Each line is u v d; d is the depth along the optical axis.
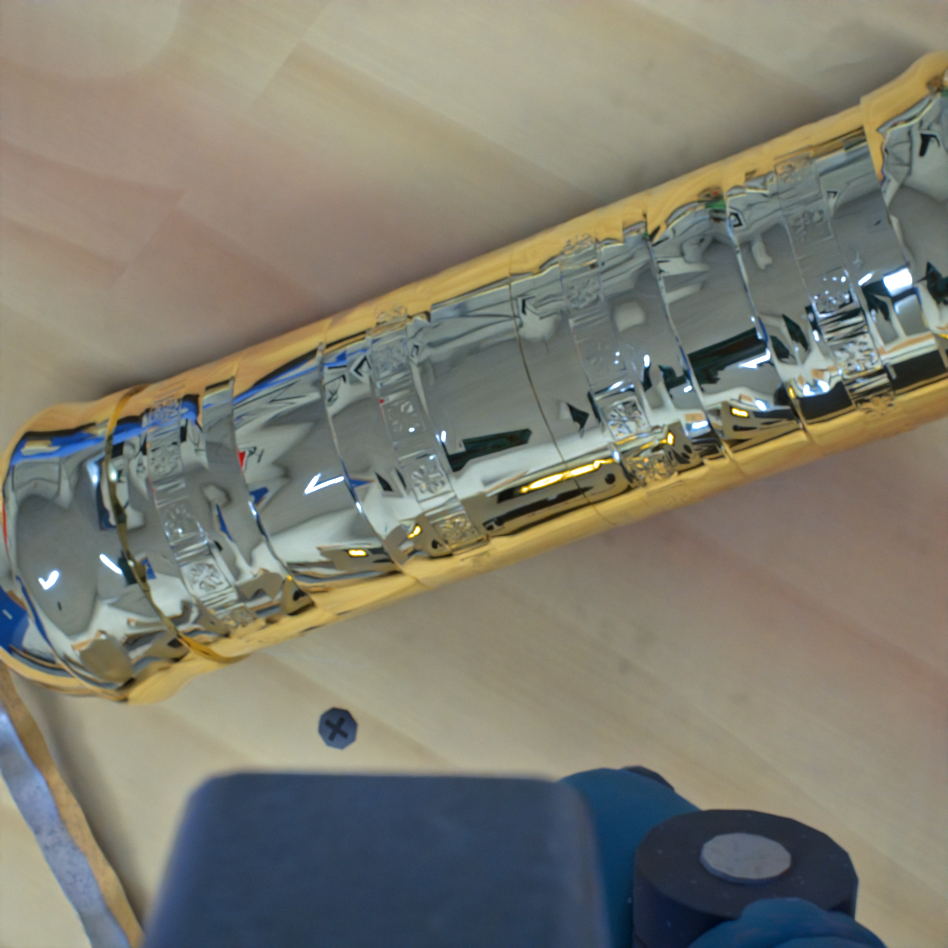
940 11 0.317
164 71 0.360
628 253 0.286
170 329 0.365
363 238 0.351
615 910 0.179
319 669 0.363
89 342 0.370
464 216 0.345
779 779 0.338
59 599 0.314
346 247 0.353
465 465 0.294
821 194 0.276
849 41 0.322
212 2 0.356
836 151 0.279
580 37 0.336
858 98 0.323
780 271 0.275
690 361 0.281
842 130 0.282
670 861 0.176
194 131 0.359
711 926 0.168
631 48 0.333
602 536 0.343
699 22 0.329
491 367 0.290
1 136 0.372
